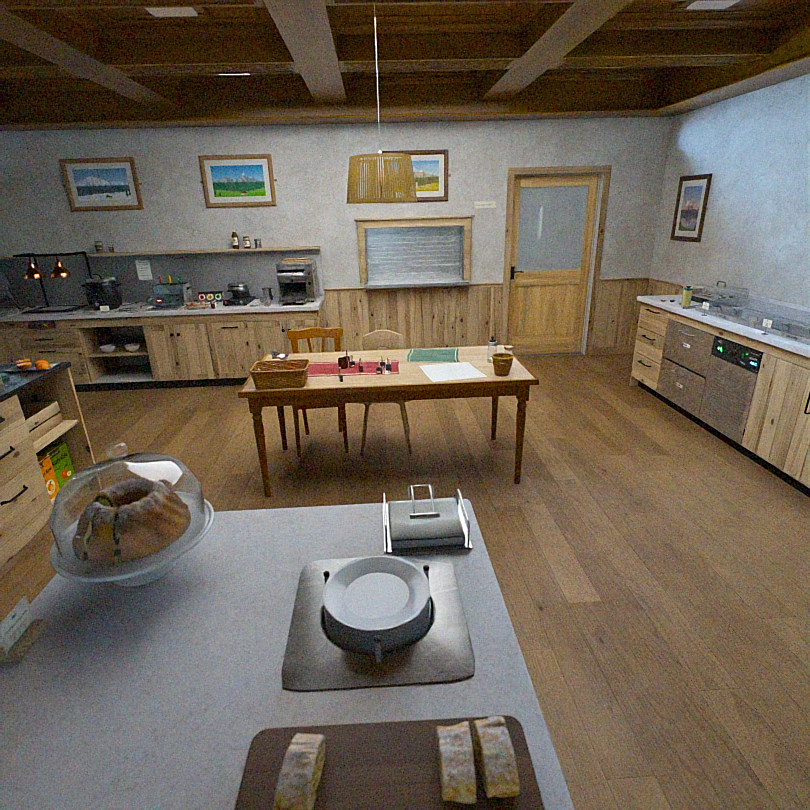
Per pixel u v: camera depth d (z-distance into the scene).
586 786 1.602
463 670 0.794
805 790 1.574
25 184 5.227
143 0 2.431
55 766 0.674
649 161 5.472
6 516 2.578
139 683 0.791
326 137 5.223
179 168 5.251
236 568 1.043
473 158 5.368
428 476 3.495
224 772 0.661
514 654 0.823
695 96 4.393
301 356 3.680
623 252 5.802
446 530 1.083
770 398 3.286
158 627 0.898
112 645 0.863
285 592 0.973
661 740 1.733
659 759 1.674
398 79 4.793
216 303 5.241
